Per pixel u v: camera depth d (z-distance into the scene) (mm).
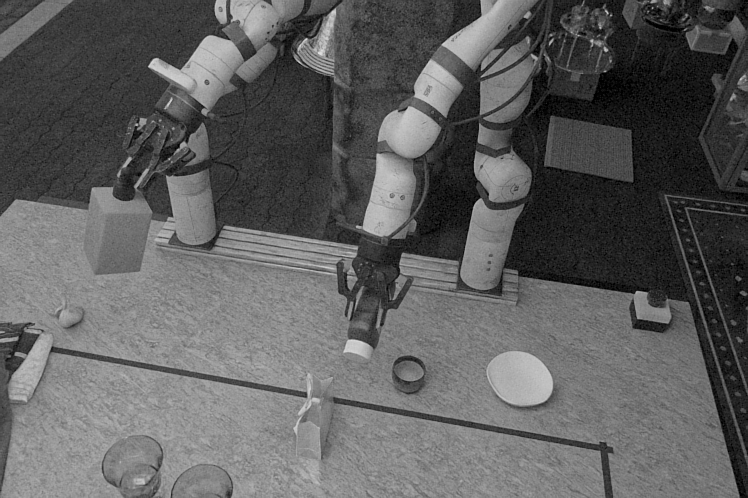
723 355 2514
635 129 3711
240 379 1341
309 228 2936
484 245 1431
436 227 2967
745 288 2800
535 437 1281
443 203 3121
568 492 1201
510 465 1234
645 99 3973
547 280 1608
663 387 1387
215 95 1096
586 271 2831
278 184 3155
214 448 1225
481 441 1268
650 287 2781
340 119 2639
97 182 3088
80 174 3126
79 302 1468
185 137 1089
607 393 1367
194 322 1444
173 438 1235
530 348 1444
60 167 3158
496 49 1148
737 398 2370
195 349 1390
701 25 4481
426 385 1356
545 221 3066
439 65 1052
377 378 1362
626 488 1213
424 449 1248
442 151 2679
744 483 2129
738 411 2328
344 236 2909
